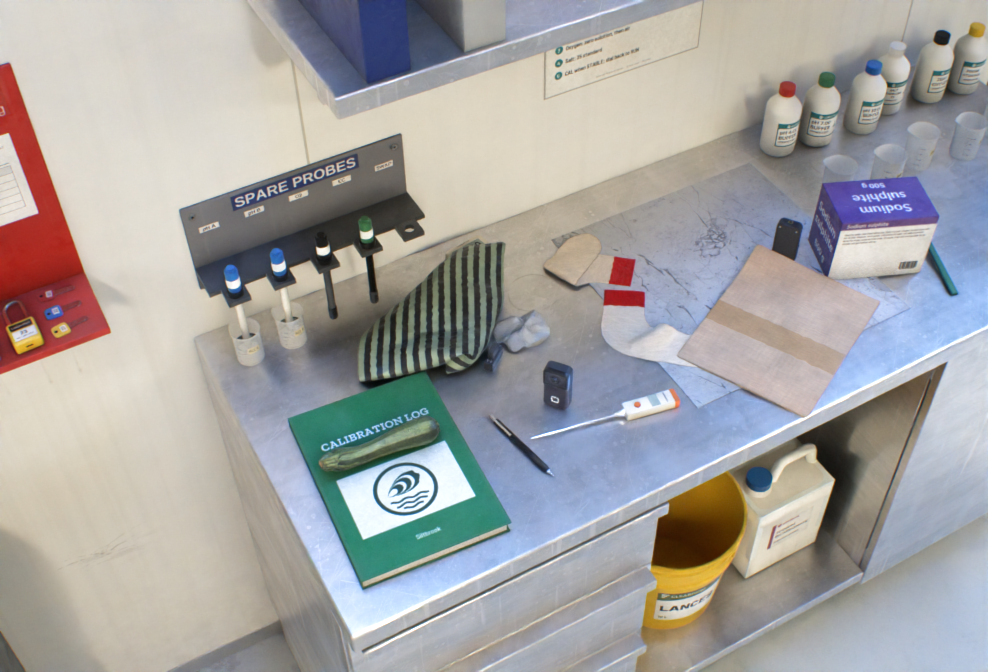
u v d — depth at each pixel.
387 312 1.846
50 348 1.558
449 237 1.992
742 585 2.366
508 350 1.821
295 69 1.625
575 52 1.860
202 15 1.502
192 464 2.036
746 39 2.041
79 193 1.579
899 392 2.064
